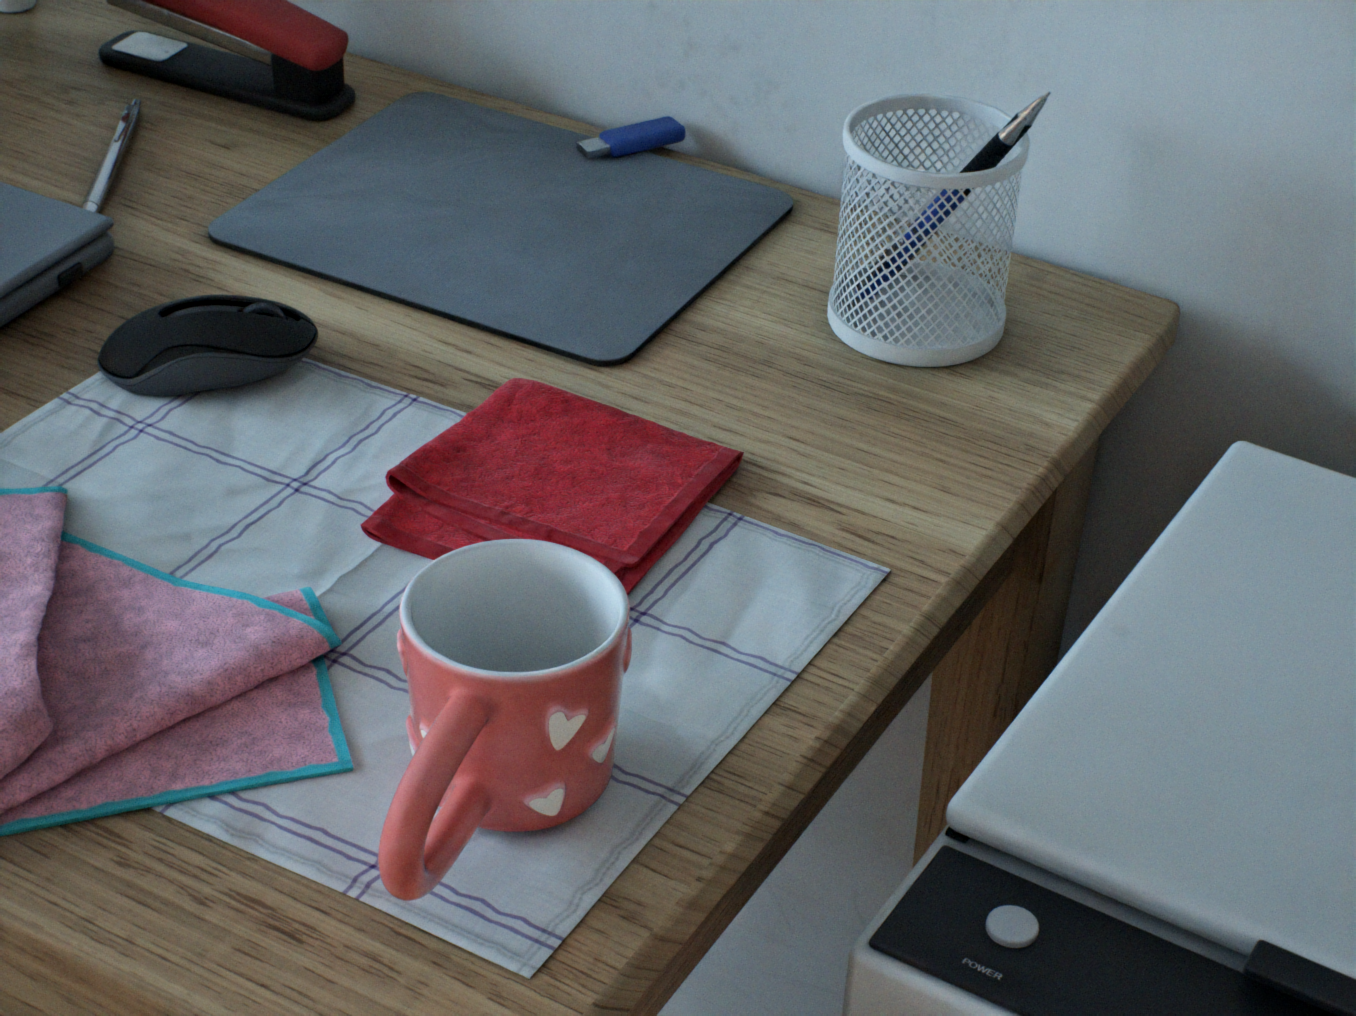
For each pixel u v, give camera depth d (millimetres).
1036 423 1041
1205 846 832
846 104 1195
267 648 868
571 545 938
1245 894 813
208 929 770
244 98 1257
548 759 787
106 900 779
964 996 794
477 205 1172
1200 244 1134
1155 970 801
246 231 1140
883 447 1020
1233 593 954
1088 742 875
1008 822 838
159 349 1015
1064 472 1038
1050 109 1139
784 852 996
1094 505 1240
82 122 1235
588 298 1103
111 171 1178
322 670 876
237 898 782
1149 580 959
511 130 1241
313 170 1194
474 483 969
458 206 1171
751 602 925
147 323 1023
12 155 1201
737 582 935
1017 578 1170
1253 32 1068
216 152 1214
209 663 859
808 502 984
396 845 734
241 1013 742
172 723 843
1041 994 790
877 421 1036
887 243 1045
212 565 928
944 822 1281
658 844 813
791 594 930
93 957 758
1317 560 975
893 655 906
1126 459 1216
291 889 787
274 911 778
